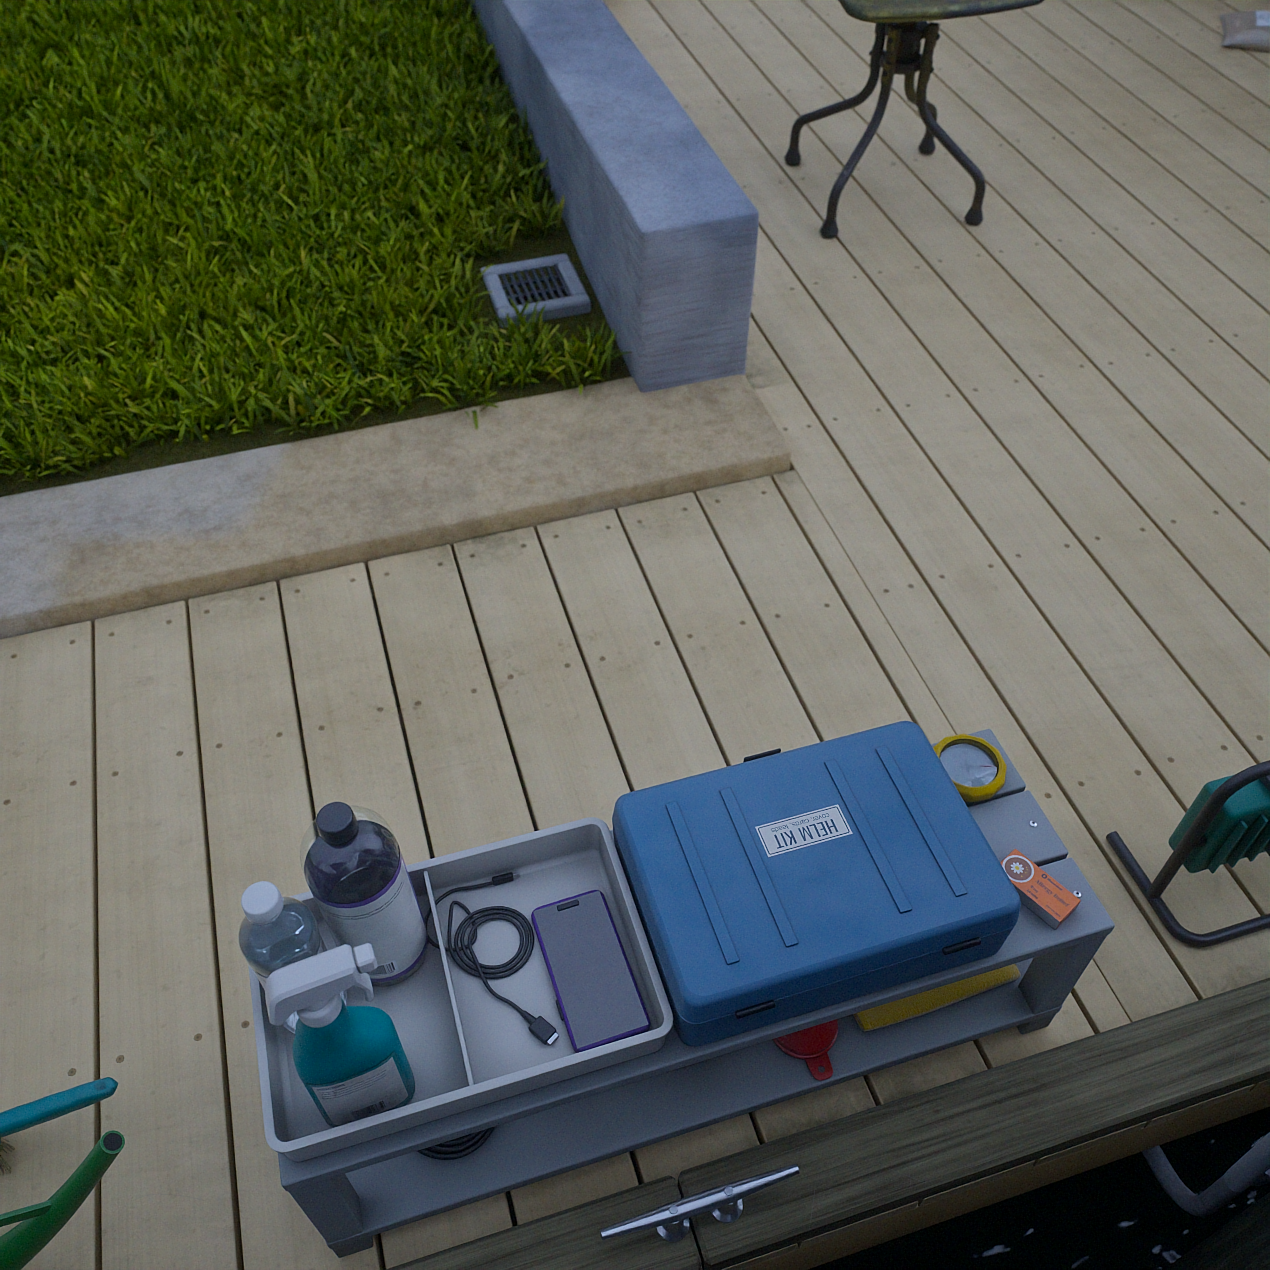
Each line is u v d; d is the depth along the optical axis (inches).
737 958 40.01
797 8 125.51
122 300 83.22
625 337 80.12
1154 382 82.73
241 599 69.34
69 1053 51.57
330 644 67.02
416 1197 45.48
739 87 113.30
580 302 83.78
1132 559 71.28
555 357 78.37
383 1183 45.82
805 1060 48.79
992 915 41.20
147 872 57.42
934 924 40.90
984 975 50.57
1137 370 83.65
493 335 79.62
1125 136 106.74
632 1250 44.70
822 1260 50.35
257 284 83.57
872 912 41.21
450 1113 39.93
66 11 101.67
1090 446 78.26
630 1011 42.08
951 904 41.41
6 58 97.63
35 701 64.39
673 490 75.04
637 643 67.00
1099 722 63.22
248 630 67.74
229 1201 47.56
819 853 42.77
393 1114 38.31
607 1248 44.75
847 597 69.30
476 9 105.20
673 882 42.01
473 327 81.28
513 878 45.88
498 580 70.30
